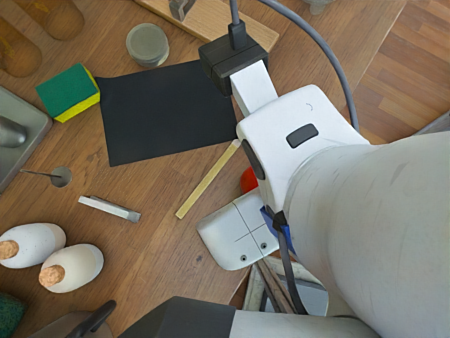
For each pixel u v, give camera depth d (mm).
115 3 402
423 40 1369
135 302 348
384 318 72
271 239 213
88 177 369
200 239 359
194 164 372
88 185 367
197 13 386
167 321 76
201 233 219
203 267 354
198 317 82
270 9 402
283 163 149
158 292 350
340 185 101
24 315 334
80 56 391
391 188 74
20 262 289
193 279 352
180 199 365
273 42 381
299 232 127
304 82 388
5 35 395
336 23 400
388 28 399
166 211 363
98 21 399
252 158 166
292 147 151
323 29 398
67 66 389
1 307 296
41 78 387
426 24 1381
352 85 387
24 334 343
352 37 397
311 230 118
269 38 381
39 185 367
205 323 80
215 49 185
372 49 395
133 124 378
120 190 367
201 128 377
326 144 151
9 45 393
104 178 369
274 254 1231
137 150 373
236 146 372
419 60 1356
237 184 368
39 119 377
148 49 368
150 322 79
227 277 353
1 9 400
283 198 145
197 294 350
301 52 394
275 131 153
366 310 81
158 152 372
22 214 362
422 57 1358
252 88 179
